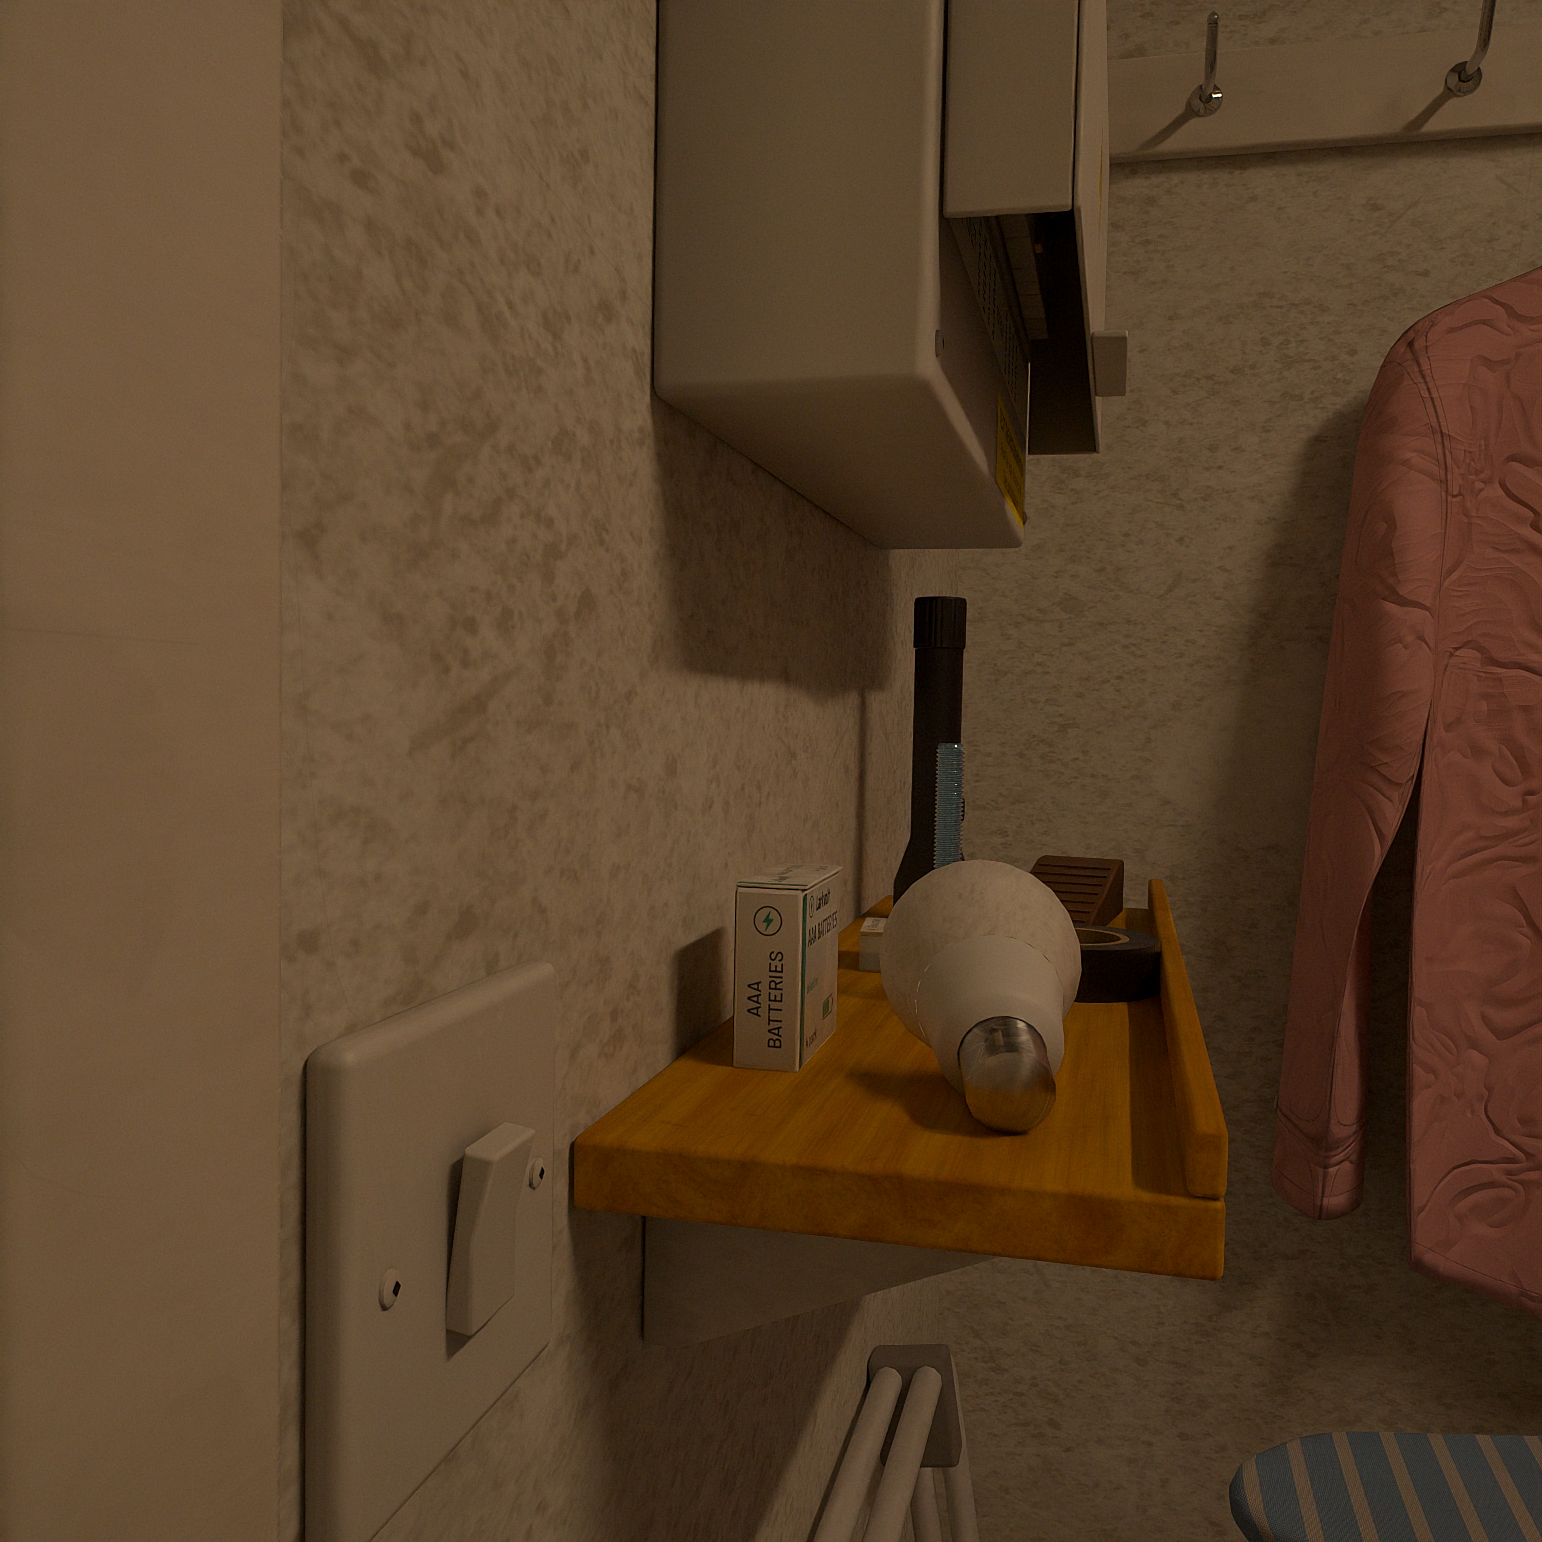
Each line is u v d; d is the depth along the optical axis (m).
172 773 0.168
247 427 0.180
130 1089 0.163
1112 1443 1.079
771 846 0.521
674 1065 0.400
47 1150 0.150
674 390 0.371
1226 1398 1.057
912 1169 0.314
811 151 0.358
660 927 0.396
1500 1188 0.946
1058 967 0.386
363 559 0.235
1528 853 0.933
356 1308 0.224
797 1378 0.597
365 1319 0.227
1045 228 0.587
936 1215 0.312
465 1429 0.264
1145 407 1.039
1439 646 0.904
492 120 0.277
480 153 0.272
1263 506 1.022
